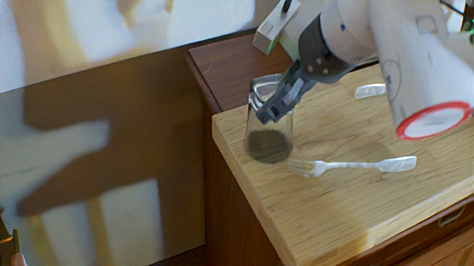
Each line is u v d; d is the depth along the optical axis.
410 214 0.696
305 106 0.847
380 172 0.741
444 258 1.043
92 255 1.302
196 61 1.014
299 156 0.761
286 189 0.712
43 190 1.108
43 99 0.980
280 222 0.669
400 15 0.463
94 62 0.986
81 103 1.026
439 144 0.789
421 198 0.705
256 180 0.723
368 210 0.687
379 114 0.839
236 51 1.045
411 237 0.889
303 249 0.639
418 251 0.962
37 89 0.961
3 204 1.078
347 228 0.664
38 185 1.094
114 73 1.022
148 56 1.036
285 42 0.631
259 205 0.707
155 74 1.069
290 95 0.603
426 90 0.435
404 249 0.916
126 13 0.957
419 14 0.456
